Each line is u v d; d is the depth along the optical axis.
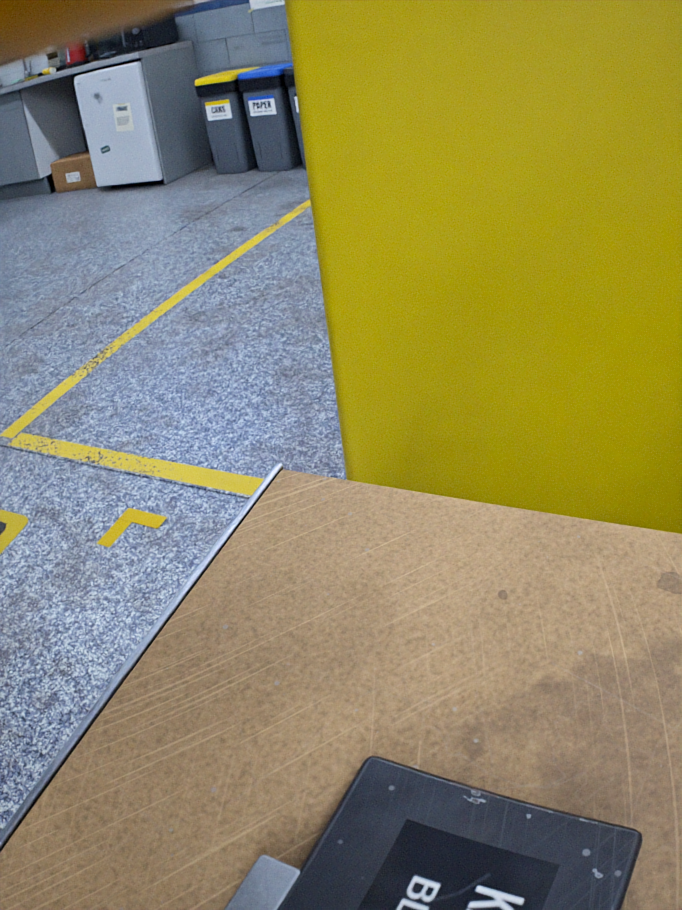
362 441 0.981
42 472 1.715
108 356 2.218
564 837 0.147
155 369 2.095
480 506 0.281
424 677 0.217
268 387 1.919
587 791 0.175
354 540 0.274
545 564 0.251
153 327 2.357
